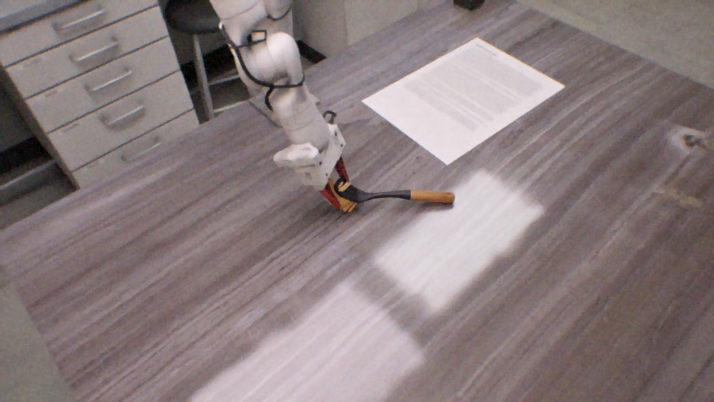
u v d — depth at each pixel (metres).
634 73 1.382
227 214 1.109
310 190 1.147
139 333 0.938
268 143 1.246
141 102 1.908
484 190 1.134
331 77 1.405
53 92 1.688
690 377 0.861
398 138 1.246
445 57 1.449
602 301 0.955
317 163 0.962
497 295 0.968
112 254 1.051
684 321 0.925
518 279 0.989
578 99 1.320
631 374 0.867
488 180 1.152
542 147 1.213
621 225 1.064
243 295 0.982
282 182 1.164
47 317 0.963
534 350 0.898
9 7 1.490
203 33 1.963
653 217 1.075
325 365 0.891
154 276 1.015
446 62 1.434
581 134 1.238
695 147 1.200
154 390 0.871
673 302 0.950
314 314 0.953
